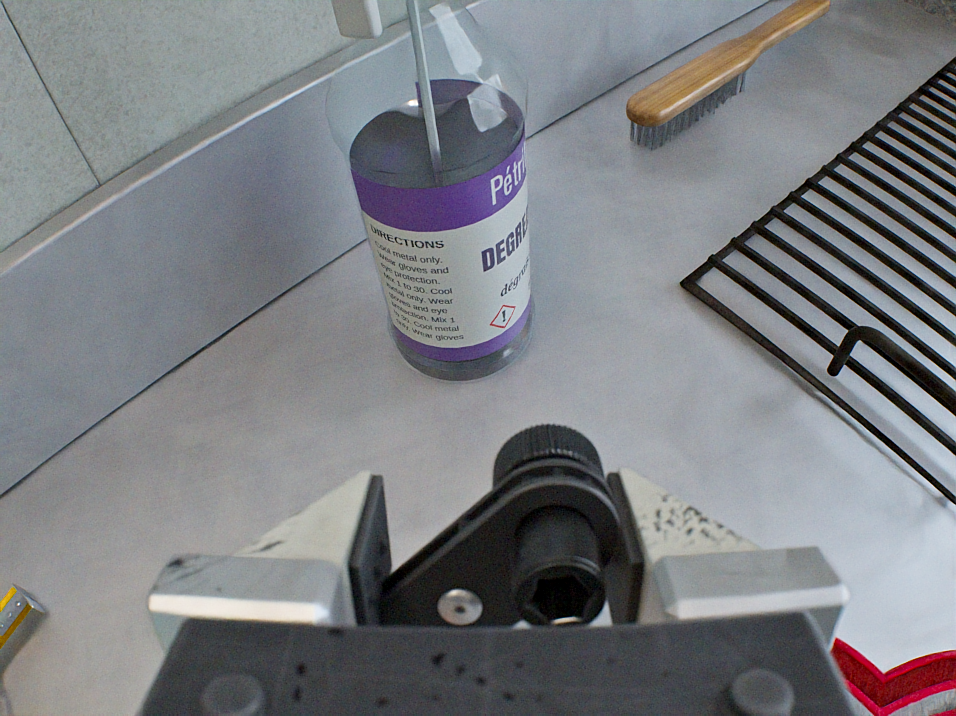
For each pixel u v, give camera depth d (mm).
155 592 84
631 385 351
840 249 390
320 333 391
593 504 103
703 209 420
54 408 340
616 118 482
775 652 65
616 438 334
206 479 343
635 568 97
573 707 61
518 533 105
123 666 287
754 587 81
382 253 297
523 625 286
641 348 363
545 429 120
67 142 283
